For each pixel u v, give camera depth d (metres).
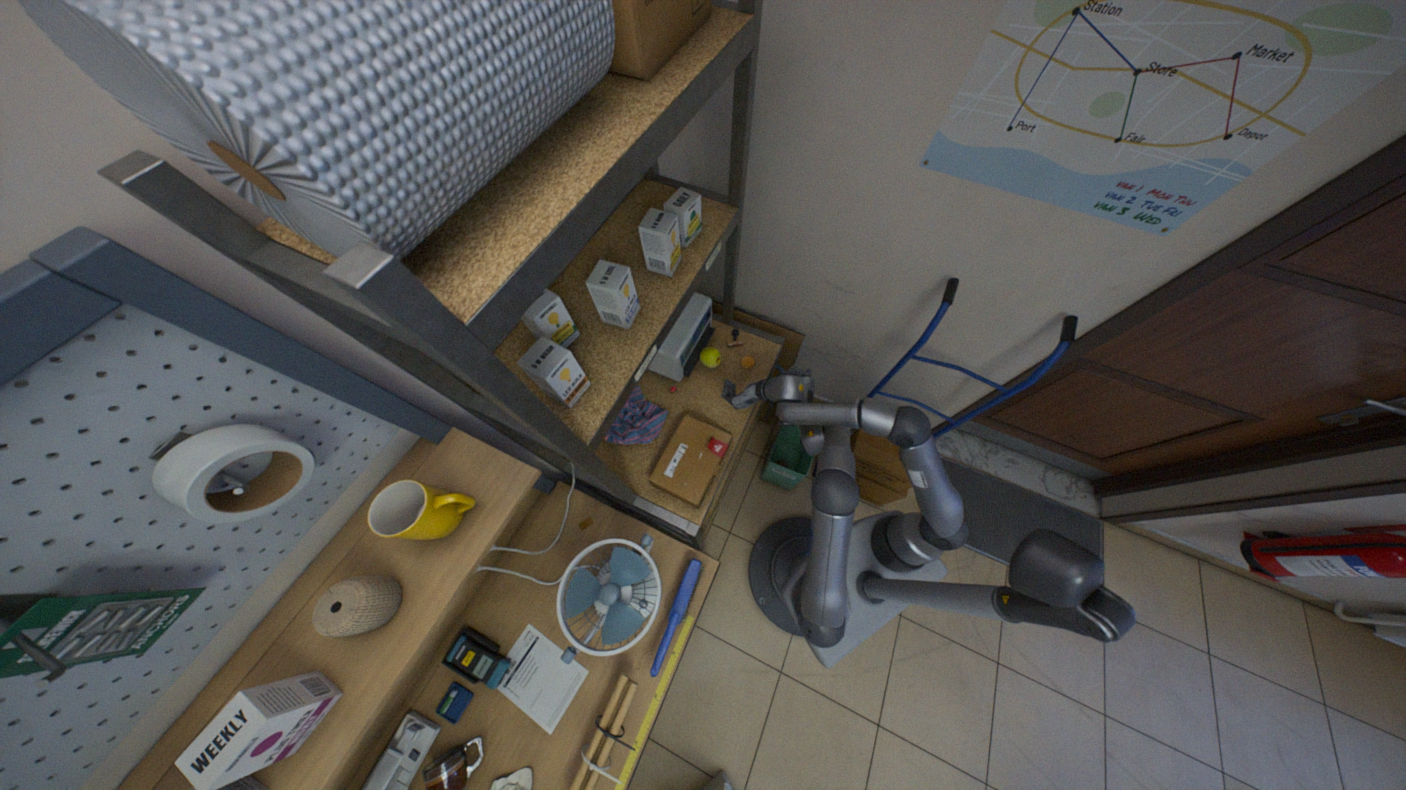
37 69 0.266
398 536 0.503
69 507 0.331
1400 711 1.583
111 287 0.295
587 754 0.782
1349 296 0.937
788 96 0.939
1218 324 1.120
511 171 0.421
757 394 1.003
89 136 0.293
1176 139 0.720
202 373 0.374
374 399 0.521
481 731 0.865
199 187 0.319
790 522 1.855
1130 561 1.834
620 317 0.733
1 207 0.273
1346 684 1.623
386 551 0.575
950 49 0.749
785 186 1.144
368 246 0.257
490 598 0.985
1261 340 1.107
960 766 1.491
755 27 0.625
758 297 1.629
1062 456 1.933
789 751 1.506
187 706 0.506
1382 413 1.132
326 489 0.530
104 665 0.391
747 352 1.335
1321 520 1.337
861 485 1.784
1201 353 1.210
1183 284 0.904
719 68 0.567
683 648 0.940
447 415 0.720
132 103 0.250
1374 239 0.840
